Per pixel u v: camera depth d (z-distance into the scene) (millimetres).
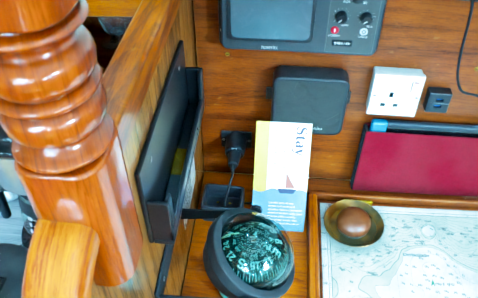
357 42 741
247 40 758
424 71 803
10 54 242
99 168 306
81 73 262
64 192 307
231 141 922
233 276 606
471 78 801
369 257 863
